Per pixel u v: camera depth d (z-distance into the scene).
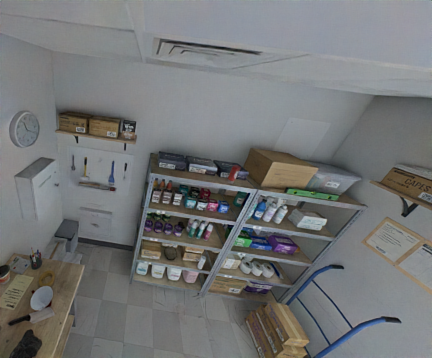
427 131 1.153
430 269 1.059
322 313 1.579
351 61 0.576
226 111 1.600
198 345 1.662
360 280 1.364
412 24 0.303
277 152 1.622
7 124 1.146
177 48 0.730
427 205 0.973
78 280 1.289
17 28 0.790
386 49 0.432
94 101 1.670
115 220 2.289
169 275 2.089
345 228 1.479
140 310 1.858
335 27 0.354
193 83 1.527
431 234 1.079
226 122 1.640
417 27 0.311
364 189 1.422
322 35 0.402
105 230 2.294
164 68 1.499
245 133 1.667
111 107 1.679
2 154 1.143
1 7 0.523
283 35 0.435
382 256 1.263
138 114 1.684
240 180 1.519
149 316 1.820
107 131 1.547
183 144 1.769
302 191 1.389
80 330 1.652
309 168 1.362
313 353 1.601
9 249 1.359
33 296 1.090
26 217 1.447
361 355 1.297
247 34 0.463
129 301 1.920
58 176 2.037
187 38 0.597
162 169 1.519
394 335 1.161
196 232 1.877
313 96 1.486
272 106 1.547
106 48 0.993
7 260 1.355
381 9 0.273
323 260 1.635
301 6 0.296
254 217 1.621
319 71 0.803
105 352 1.541
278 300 2.012
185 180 1.427
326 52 0.520
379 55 0.482
